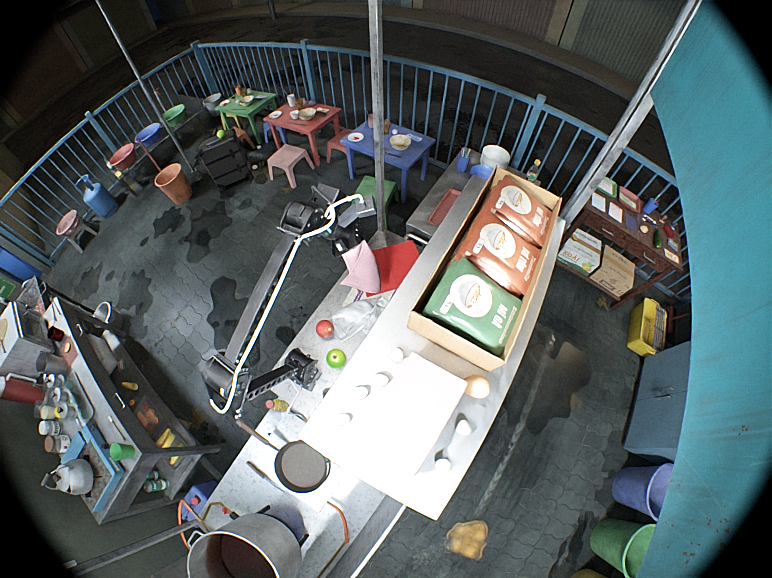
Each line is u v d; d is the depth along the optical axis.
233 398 0.529
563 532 1.272
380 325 0.581
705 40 0.175
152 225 2.446
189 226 2.414
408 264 1.274
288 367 0.840
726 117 0.141
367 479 0.445
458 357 0.550
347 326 1.140
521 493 1.434
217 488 1.015
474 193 0.748
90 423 0.908
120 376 1.546
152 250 2.296
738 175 0.123
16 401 0.740
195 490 1.206
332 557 0.881
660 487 1.157
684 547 0.064
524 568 1.182
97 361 1.185
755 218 0.102
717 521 0.058
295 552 0.751
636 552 0.986
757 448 0.059
